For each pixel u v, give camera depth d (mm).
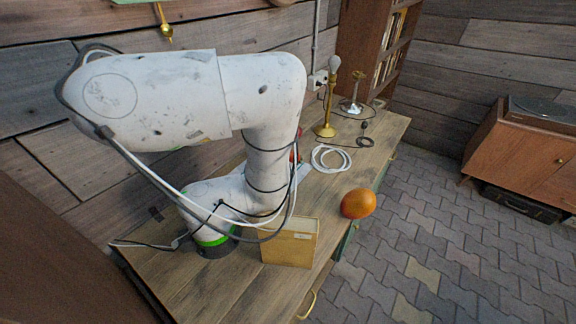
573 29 1466
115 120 243
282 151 415
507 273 1482
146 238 757
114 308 382
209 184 613
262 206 630
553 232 1718
